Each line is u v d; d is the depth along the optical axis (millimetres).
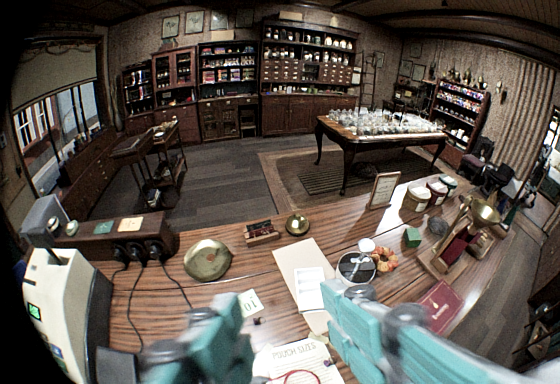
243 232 603
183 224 1573
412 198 779
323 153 3331
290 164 2875
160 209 1625
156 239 389
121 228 332
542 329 443
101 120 1794
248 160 2852
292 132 3847
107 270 283
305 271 495
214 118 3171
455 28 2473
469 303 399
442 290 403
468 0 1297
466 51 2816
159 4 1541
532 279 1107
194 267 439
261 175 2538
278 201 2120
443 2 1541
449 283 461
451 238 462
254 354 71
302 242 606
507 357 504
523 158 2225
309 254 567
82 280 132
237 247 545
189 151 2907
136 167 2230
